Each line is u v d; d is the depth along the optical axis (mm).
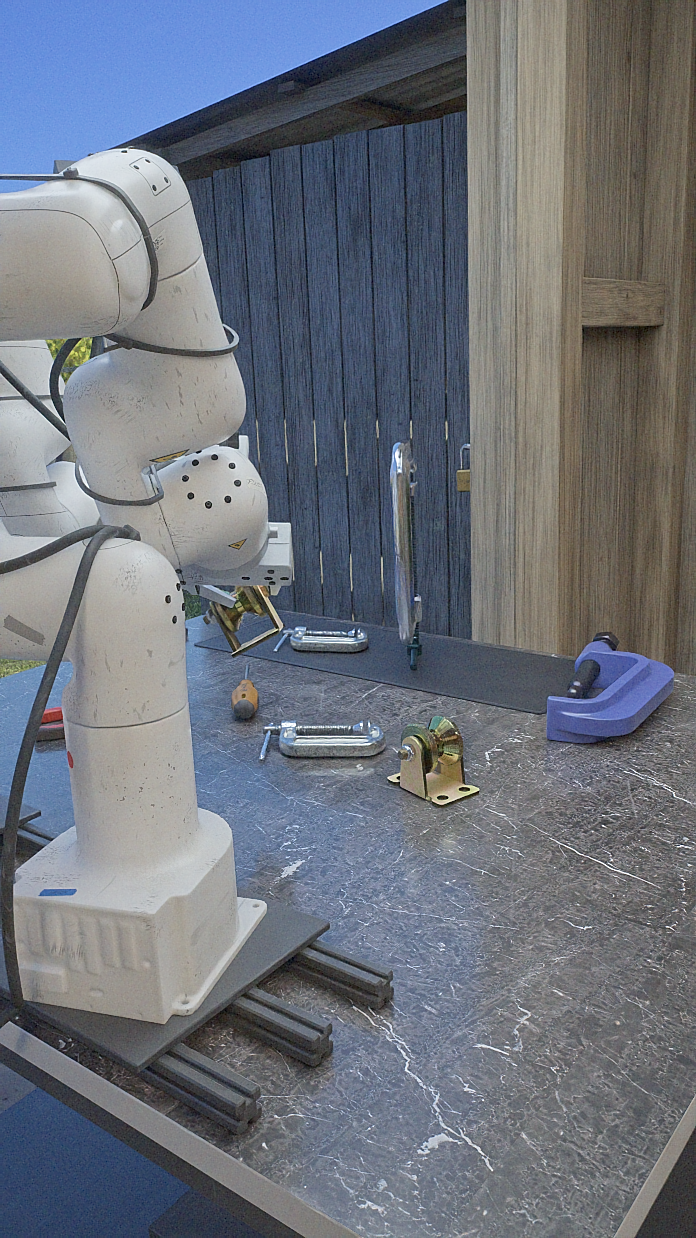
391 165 3370
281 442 3936
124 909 596
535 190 1364
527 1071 596
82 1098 645
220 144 3701
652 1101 569
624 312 1612
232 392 698
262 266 3795
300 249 3672
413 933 740
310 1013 623
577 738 1076
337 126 4053
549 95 1324
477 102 1442
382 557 3768
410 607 1277
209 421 694
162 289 630
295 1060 612
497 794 963
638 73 1646
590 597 1756
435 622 3688
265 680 1327
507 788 975
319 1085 591
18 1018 662
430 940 730
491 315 1504
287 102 3484
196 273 644
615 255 1663
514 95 1353
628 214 1684
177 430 688
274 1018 620
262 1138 553
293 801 965
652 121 1689
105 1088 605
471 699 1221
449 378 3421
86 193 543
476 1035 628
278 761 1061
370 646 1456
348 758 1062
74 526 960
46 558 610
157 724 622
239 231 3823
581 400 1632
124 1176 1339
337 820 922
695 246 1756
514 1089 582
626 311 1617
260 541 796
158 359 657
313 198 3587
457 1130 553
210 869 639
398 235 3414
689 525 1877
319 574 3974
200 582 883
